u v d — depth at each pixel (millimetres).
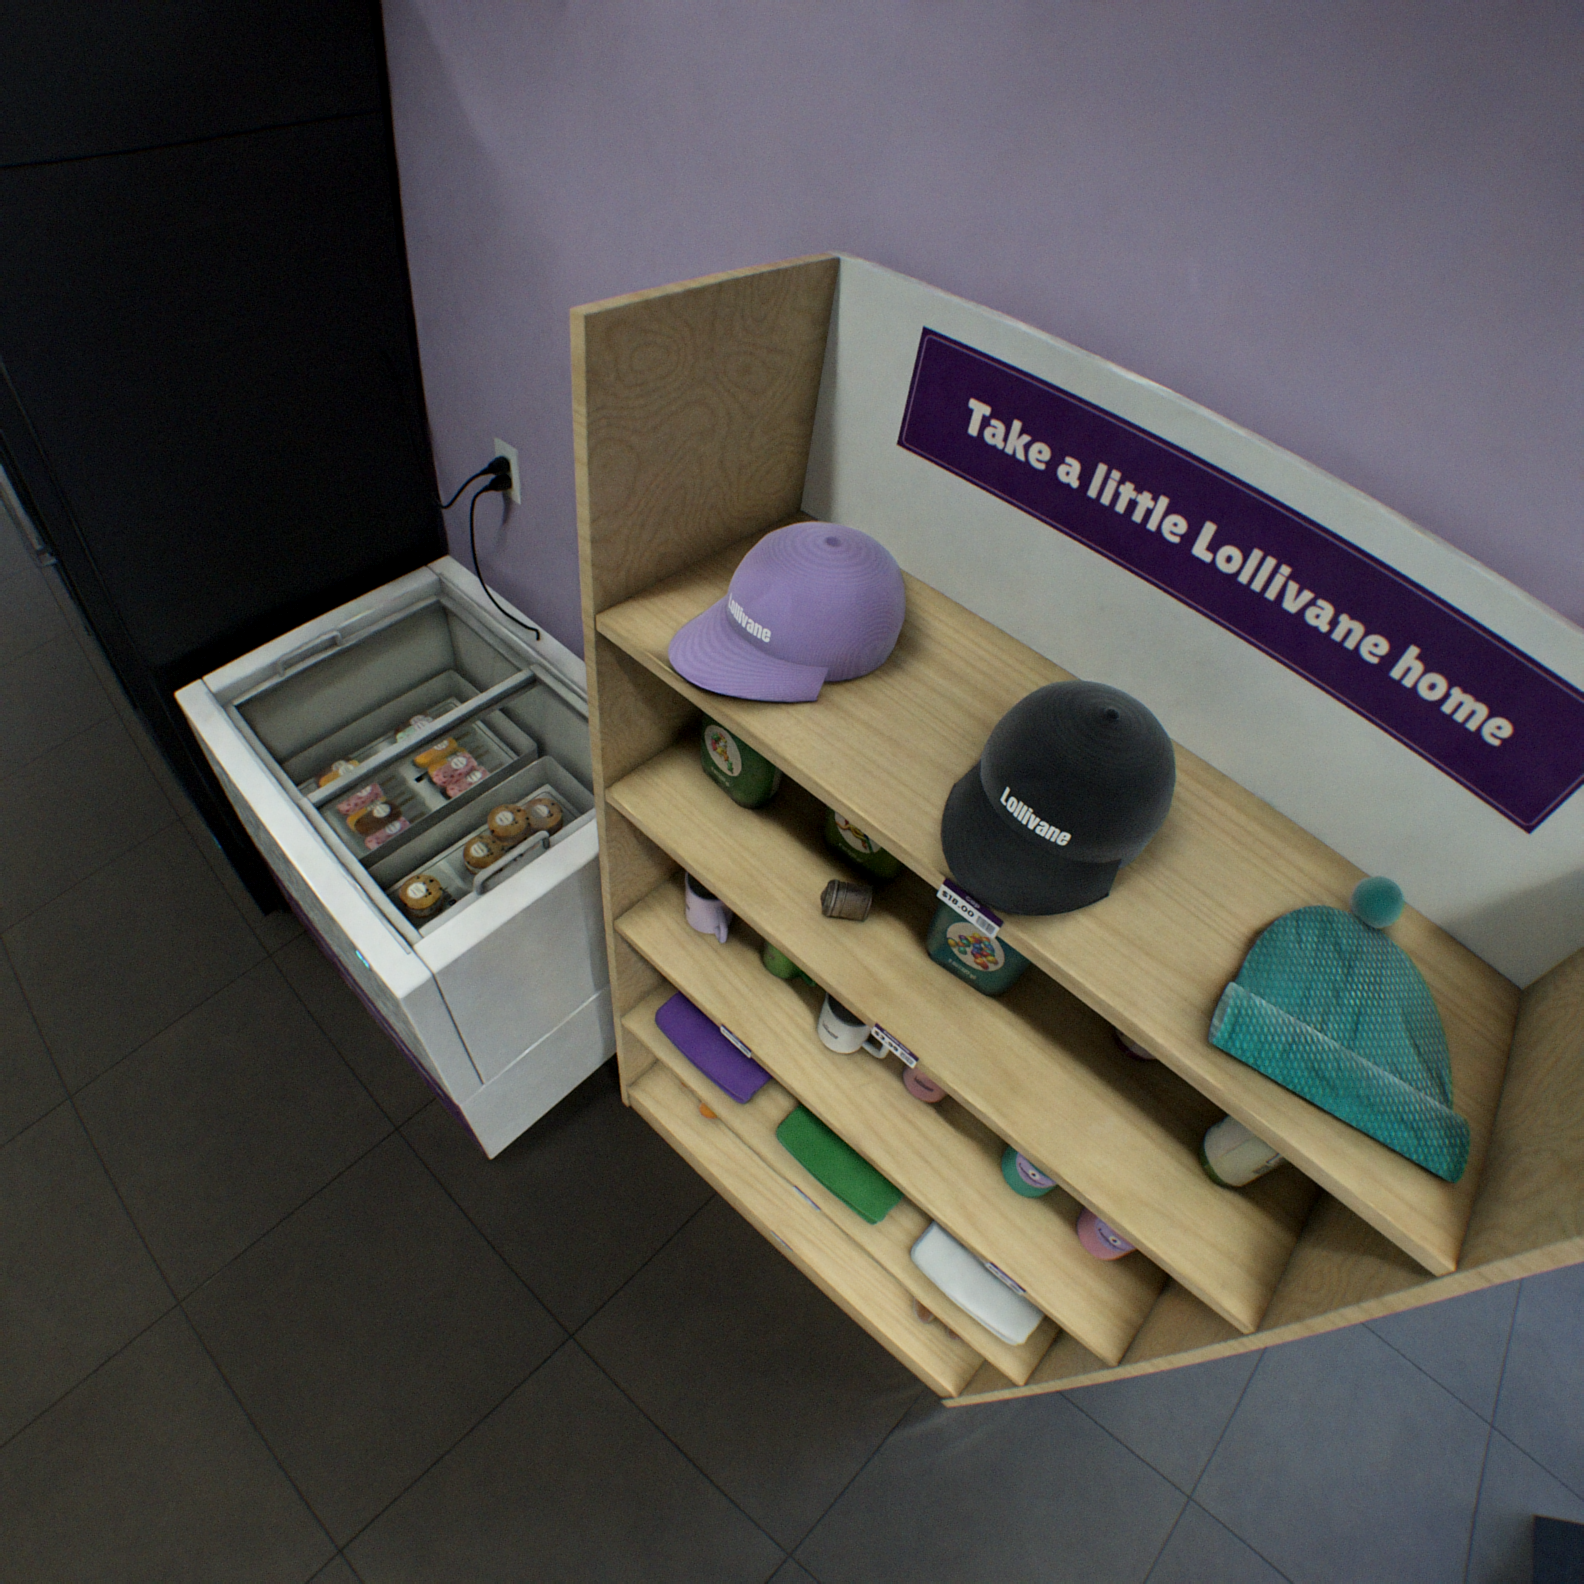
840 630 763
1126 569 762
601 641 871
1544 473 513
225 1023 1883
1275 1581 1358
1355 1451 1519
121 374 1092
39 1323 1391
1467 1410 1577
